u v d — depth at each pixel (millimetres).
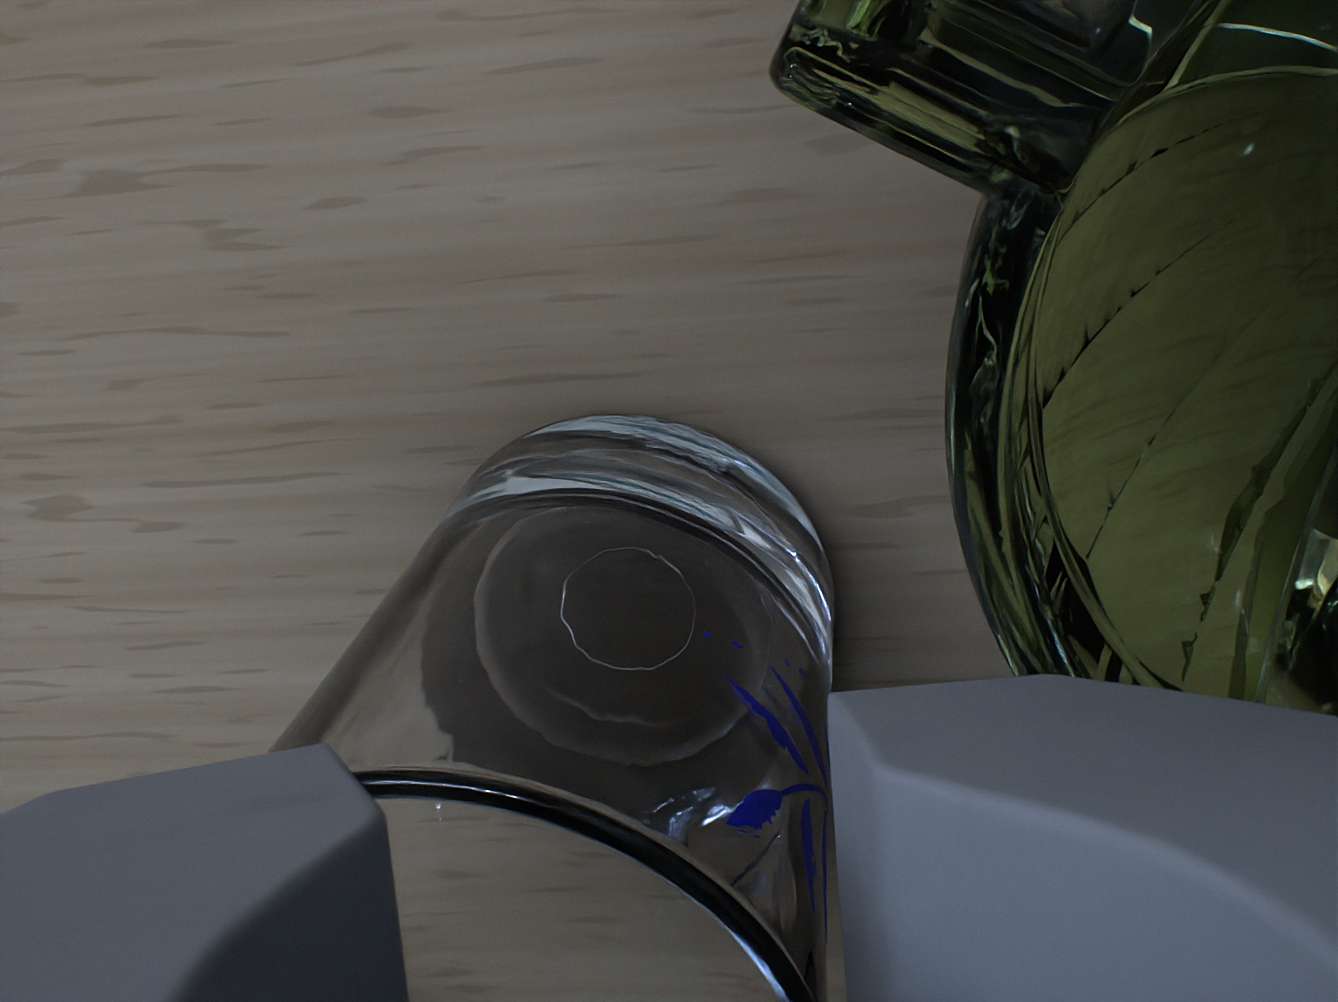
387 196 192
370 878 86
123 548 219
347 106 188
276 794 97
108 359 207
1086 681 107
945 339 189
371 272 197
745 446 199
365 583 216
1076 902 76
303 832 86
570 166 187
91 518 218
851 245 186
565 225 190
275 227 196
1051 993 79
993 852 81
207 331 203
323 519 212
